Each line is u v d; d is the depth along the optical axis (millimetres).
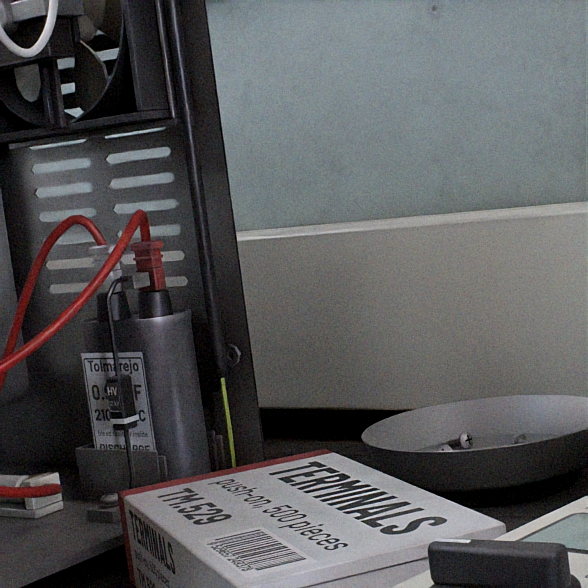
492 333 696
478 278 696
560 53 713
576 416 638
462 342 707
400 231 719
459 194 761
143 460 590
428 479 576
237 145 845
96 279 551
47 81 607
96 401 604
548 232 670
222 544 441
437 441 656
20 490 531
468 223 695
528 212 685
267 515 470
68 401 682
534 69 723
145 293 593
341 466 528
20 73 641
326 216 815
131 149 632
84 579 549
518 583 330
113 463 601
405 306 724
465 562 338
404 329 727
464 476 568
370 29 777
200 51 600
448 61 752
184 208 619
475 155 751
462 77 748
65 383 682
